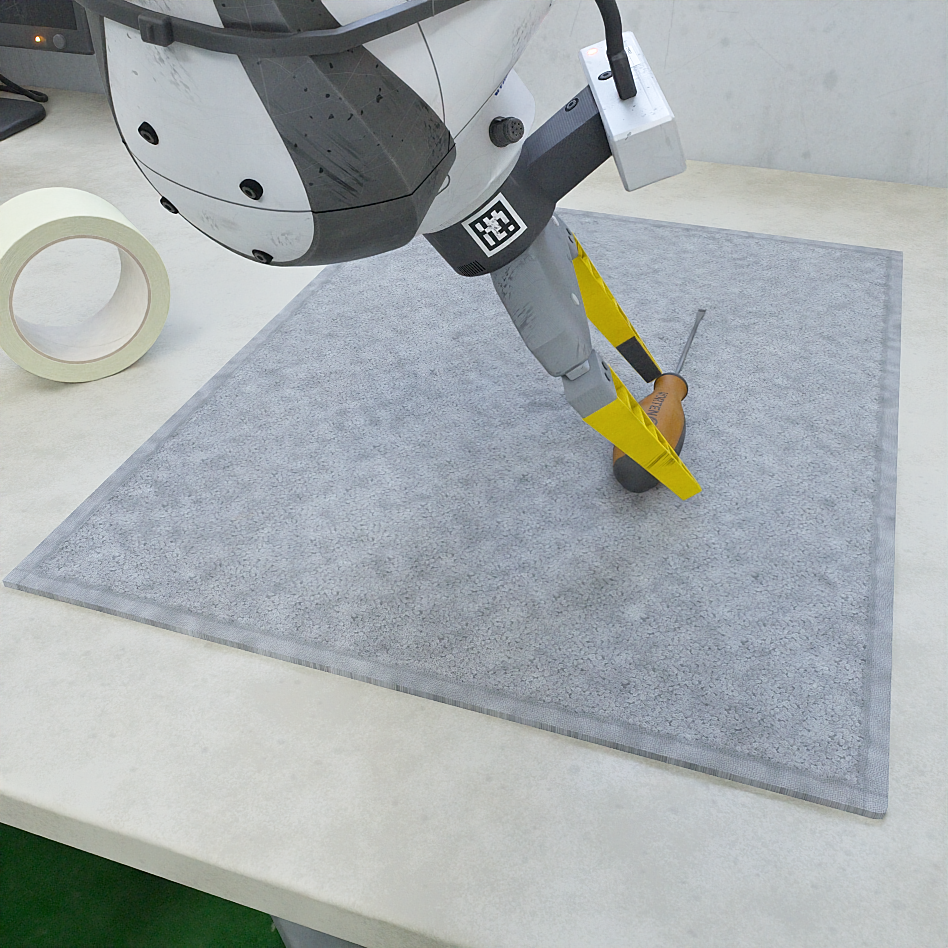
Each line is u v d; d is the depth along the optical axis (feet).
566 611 1.518
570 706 1.376
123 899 3.812
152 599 1.545
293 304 2.290
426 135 0.879
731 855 1.214
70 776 1.309
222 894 1.257
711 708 1.371
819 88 2.812
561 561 1.606
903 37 2.676
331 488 1.758
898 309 2.250
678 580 1.569
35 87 3.619
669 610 1.518
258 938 3.688
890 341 2.140
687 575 1.578
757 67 2.833
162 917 3.754
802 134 2.895
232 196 0.875
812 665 1.431
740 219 2.674
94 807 1.273
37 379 2.072
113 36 0.822
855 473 1.780
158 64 0.805
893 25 2.668
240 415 1.938
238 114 0.808
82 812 1.269
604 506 1.713
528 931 1.141
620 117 1.304
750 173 2.928
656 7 2.830
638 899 1.170
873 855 1.212
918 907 1.161
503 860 1.210
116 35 0.818
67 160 3.049
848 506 1.709
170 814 1.264
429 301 2.297
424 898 1.173
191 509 1.715
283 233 0.901
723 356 2.097
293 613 1.519
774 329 2.184
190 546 1.640
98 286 2.397
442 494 1.742
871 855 1.212
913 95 2.746
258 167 0.841
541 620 1.504
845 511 1.698
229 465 1.812
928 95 2.734
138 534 1.665
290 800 1.278
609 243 2.532
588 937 1.135
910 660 1.455
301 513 1.705
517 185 1.398
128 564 1.608
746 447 1.844
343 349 2.131
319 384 2.023
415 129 0.863
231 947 3.662
